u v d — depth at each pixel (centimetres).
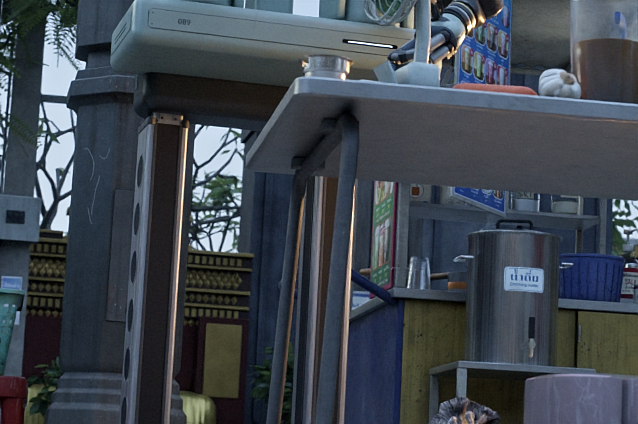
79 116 437.4
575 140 251.6
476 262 512.3
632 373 540.4
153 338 339.2
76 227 431.9
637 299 561.7
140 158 350.4
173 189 344.4
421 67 247.7
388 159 272.9
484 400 533.3
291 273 282.0
